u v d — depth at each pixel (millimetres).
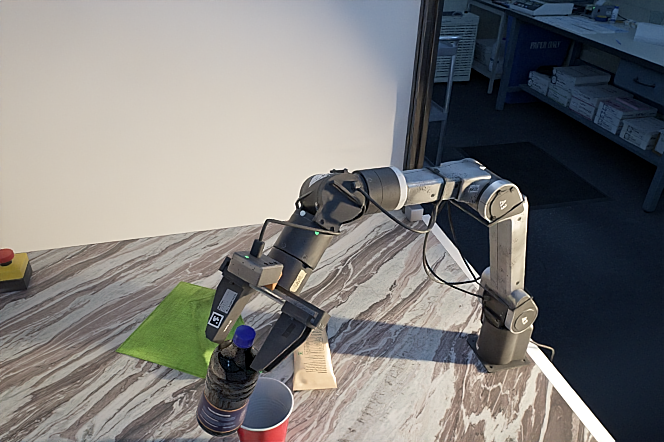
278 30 1158
